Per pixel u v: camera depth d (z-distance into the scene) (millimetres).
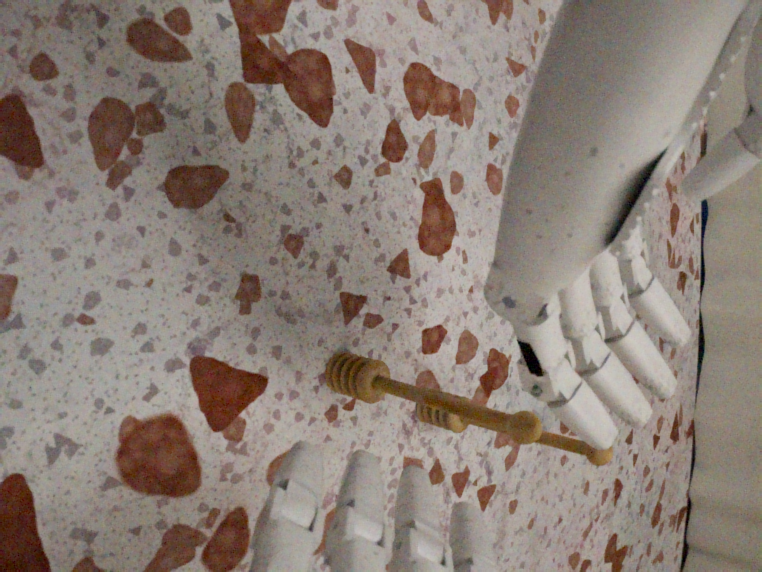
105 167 201
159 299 220
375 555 143
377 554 144
